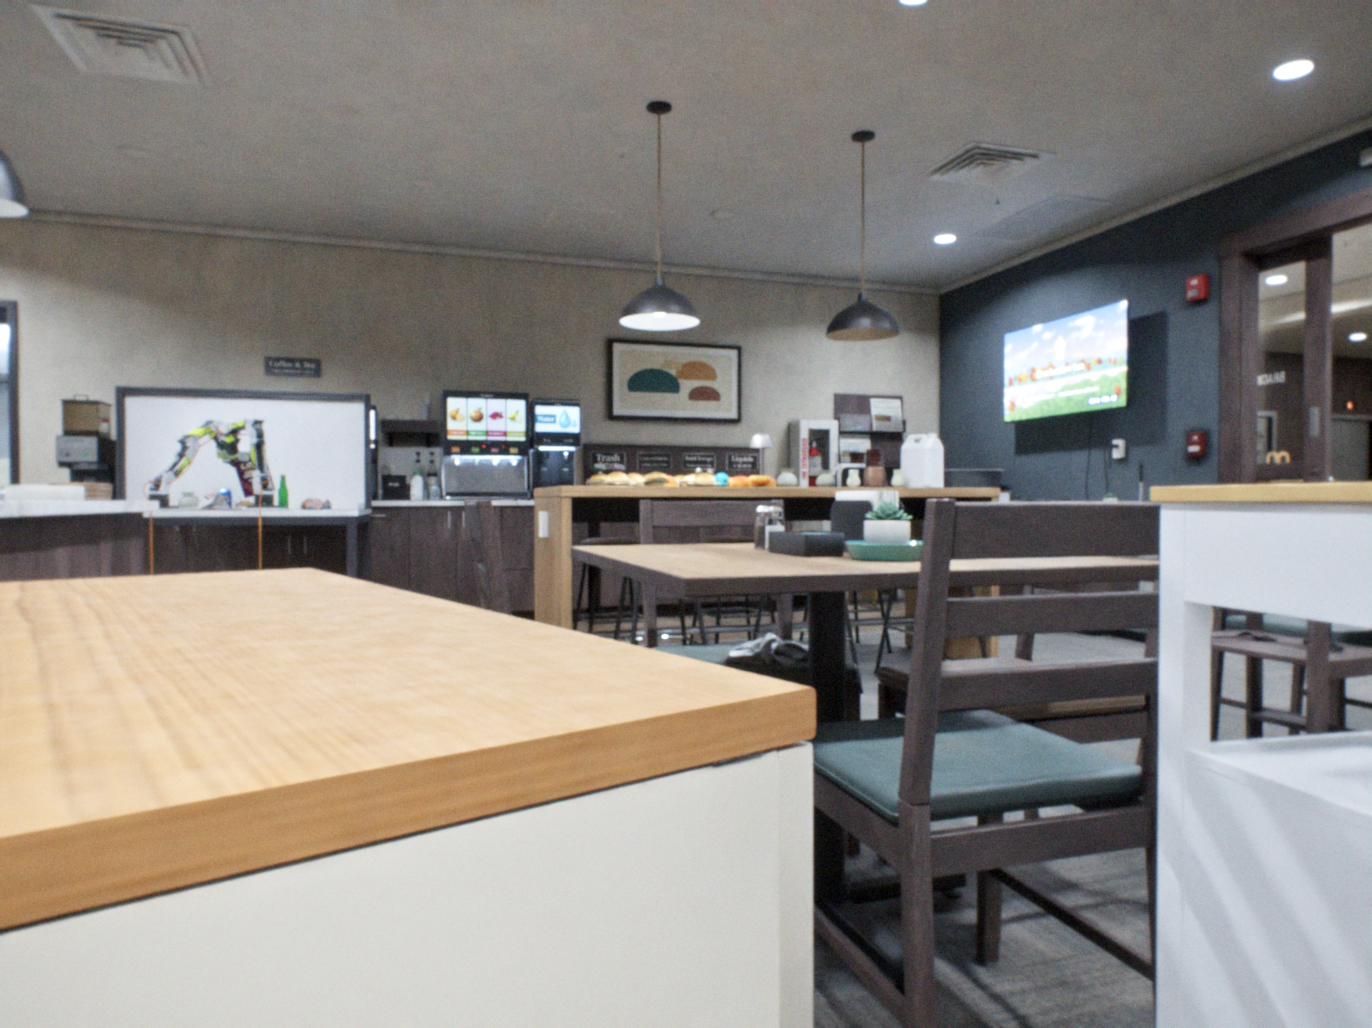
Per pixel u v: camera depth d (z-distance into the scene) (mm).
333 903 235
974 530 1077
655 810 298
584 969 282
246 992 222
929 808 1119
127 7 3351
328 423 5425
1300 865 878
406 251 6371
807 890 345
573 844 279
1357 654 2041
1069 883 1959
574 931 280
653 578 1387
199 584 772
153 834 210
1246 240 4903
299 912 230
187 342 5948
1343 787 916
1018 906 1849
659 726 299
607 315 6835
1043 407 6314
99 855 203
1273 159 4754
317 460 5411
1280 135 4538
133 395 5138
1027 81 3950
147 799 216
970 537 1077
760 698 326
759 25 3483
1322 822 854
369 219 5877
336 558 5634
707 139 4581
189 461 4628
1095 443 6015
